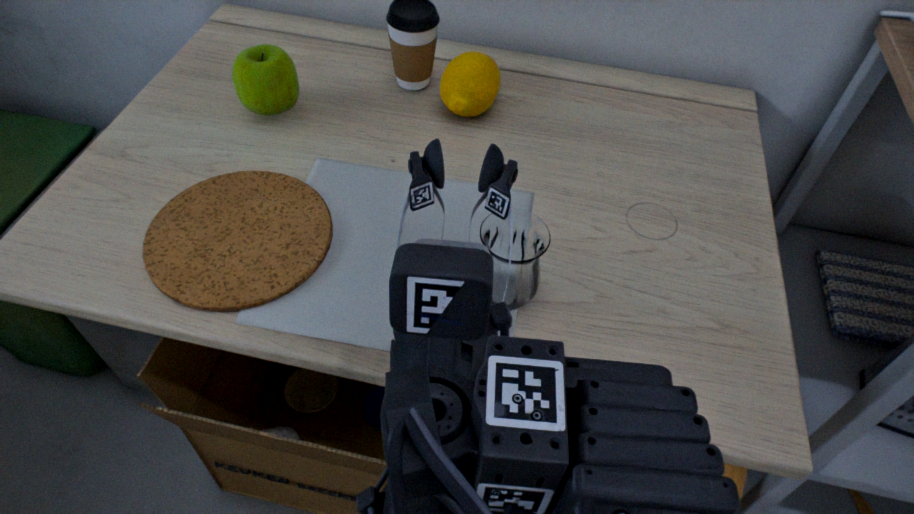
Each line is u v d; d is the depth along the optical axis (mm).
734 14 811
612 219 701
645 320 613
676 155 779
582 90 859
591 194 725
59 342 1241
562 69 890
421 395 253
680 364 582
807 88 863
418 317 331
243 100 733
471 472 267
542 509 263
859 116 877
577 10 852
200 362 1041
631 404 249
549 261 656
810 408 814
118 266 625
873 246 1011
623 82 876
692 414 246
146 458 1249
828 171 953
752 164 774
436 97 832
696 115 834
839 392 832
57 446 1256
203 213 662
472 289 316
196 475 1232
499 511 268
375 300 612
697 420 246
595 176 746
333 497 1116
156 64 1086
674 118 828
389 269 638
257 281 607
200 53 872
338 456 874
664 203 722
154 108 789
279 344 575
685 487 222
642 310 621
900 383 603
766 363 588
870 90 803
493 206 478
